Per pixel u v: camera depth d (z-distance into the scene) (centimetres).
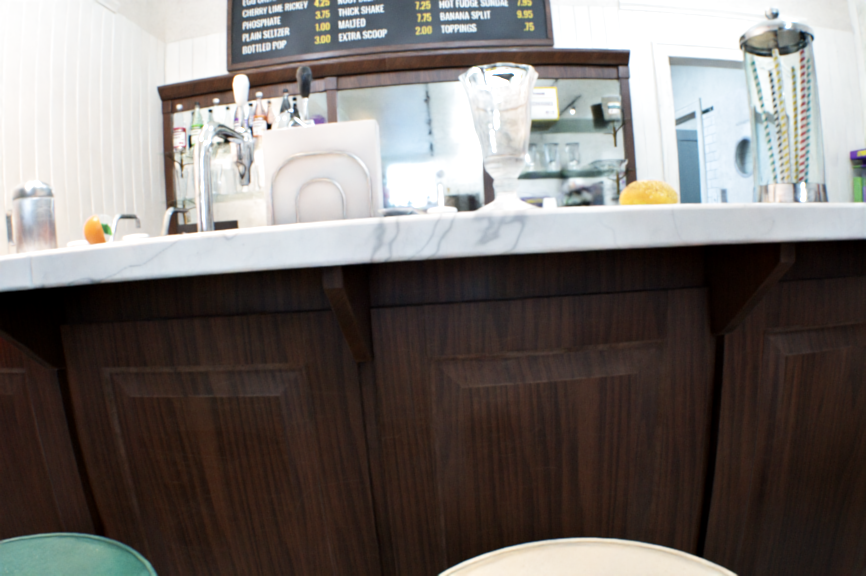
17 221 58.2
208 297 67.8
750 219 44.0
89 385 67.1
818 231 44.1
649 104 274.4
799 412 68.2
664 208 43.9
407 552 70.1
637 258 67.4
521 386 67.3
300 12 265.0
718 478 69.2
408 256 44.4
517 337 66.4
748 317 66.2
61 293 67.0
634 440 68.3
